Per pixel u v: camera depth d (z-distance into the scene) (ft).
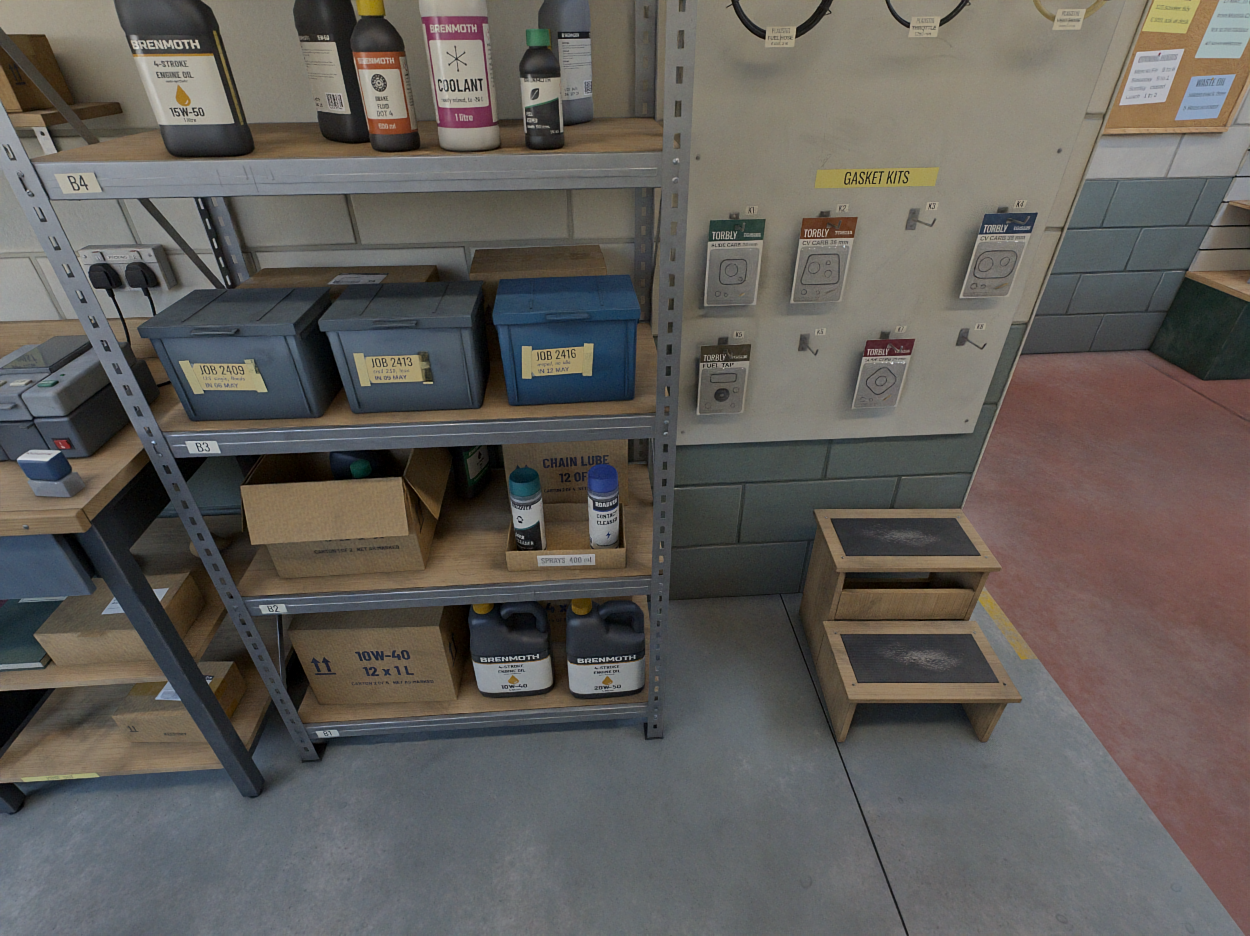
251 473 4.080
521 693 5.177
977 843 4.656
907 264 4.730
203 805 4.926
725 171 4.284
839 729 5.275
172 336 3.284
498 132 2.945
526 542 4.424
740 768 5.143
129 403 3.352
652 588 4.376
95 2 3.624
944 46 3.963
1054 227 4.724
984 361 5.234
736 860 4.573
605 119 3.947
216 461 5.355
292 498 3.959
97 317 3.089
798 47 3.914
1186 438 9.225
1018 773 5.092
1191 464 8.676
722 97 4.038
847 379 5.242
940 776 5.076
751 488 5.902
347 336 3.391
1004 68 4.053
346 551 4.286
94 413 3.628
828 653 5.554
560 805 4.907
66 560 3.419
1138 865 4.527
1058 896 4.368
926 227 4.586
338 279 4.132
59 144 4.001
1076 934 4.184
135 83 3.850
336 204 4.302
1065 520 7.707
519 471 4.274
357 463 4.176
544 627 4.938
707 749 5.281
